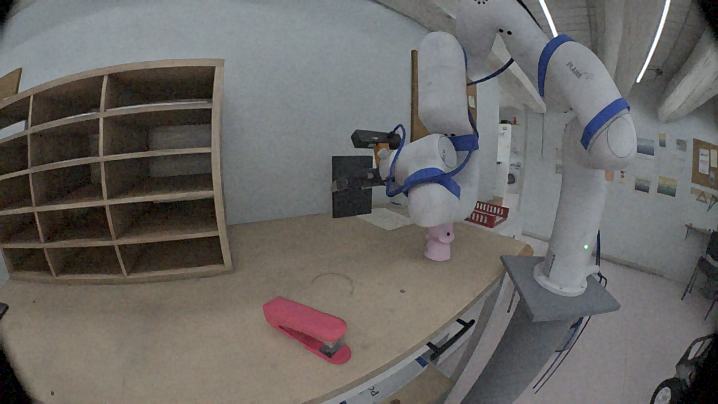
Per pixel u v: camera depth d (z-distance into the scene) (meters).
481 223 0.992
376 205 0.968
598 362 0.494
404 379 0.665
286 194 0.759
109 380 0.073
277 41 0.633
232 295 0.323
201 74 0.338
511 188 6.038
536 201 2.557
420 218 0.314
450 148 0.339
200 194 0.342
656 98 0.744
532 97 1.822
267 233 0.612
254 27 0.577
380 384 0.647
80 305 0.139
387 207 0.940
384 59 0.888
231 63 0.569
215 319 0.257
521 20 0.230
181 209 0.470
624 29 0.274
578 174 0.245
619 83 0.661
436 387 0.640
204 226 0.382
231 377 0.168
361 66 0.832
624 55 0.408
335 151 0.838
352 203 0.796
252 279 0.382
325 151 0.815
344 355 0.224
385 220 0.771
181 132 0.517
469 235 0.629
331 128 0.812
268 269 0.425
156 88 0.349
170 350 0.172
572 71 0.169
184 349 0.183
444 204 0.299
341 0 0.718
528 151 2.614
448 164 0.326
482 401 0.325
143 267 0.306
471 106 1.292
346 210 0.791
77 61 0.226
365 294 0.366
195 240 0.475
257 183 0.695
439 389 0.627
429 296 0.355
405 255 0.516
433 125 0.341
